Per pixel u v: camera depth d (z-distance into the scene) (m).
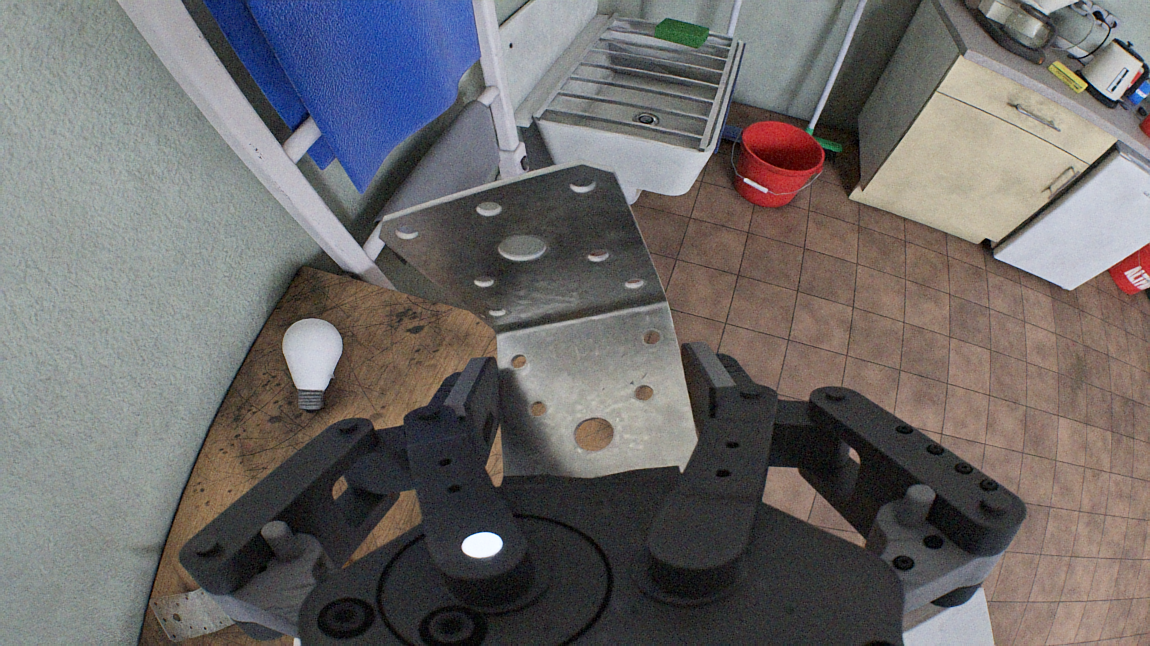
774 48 1.550
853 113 1.709
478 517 0.062
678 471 0.083
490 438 0.132
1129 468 1.100
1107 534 1.000
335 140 0.380
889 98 1.357
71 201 0.222
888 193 1.460
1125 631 0.773
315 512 0.081
